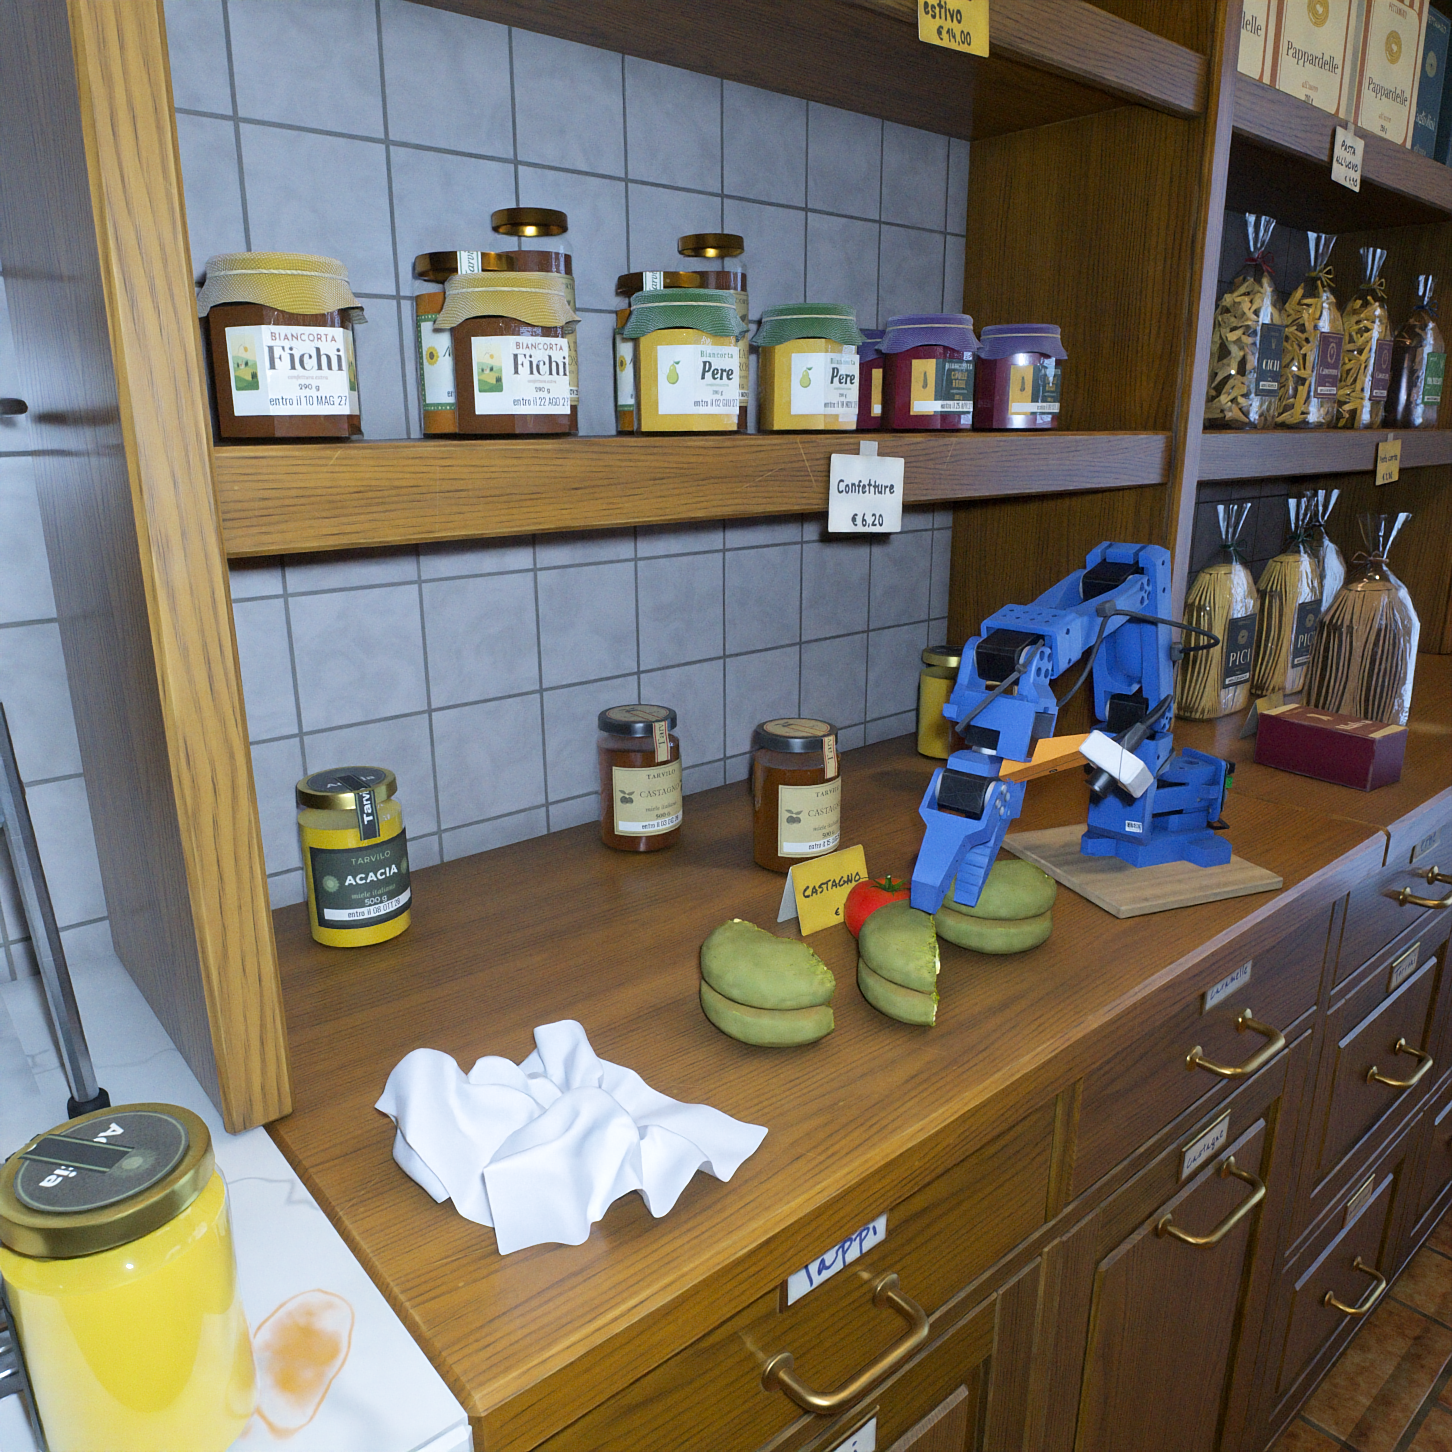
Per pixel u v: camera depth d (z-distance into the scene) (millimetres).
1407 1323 1529
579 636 938
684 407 696
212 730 496
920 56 860
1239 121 984
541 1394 414
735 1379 541
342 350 547
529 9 756
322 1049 626
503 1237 465
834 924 779
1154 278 1005
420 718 856
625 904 815
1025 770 658
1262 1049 840
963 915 726
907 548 1193
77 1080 553
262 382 530
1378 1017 1159
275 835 799
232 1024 530
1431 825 1028
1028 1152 693
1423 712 1332
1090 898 811
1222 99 936
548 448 593
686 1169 494
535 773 937
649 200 895
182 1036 603
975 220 1140
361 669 817
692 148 911
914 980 624
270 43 690
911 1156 548
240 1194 506
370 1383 404
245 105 688
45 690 683
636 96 867
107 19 415
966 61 872
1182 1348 972
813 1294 570
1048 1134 706
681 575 997
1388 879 1072
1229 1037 878
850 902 730
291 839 808
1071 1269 773
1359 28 1205
